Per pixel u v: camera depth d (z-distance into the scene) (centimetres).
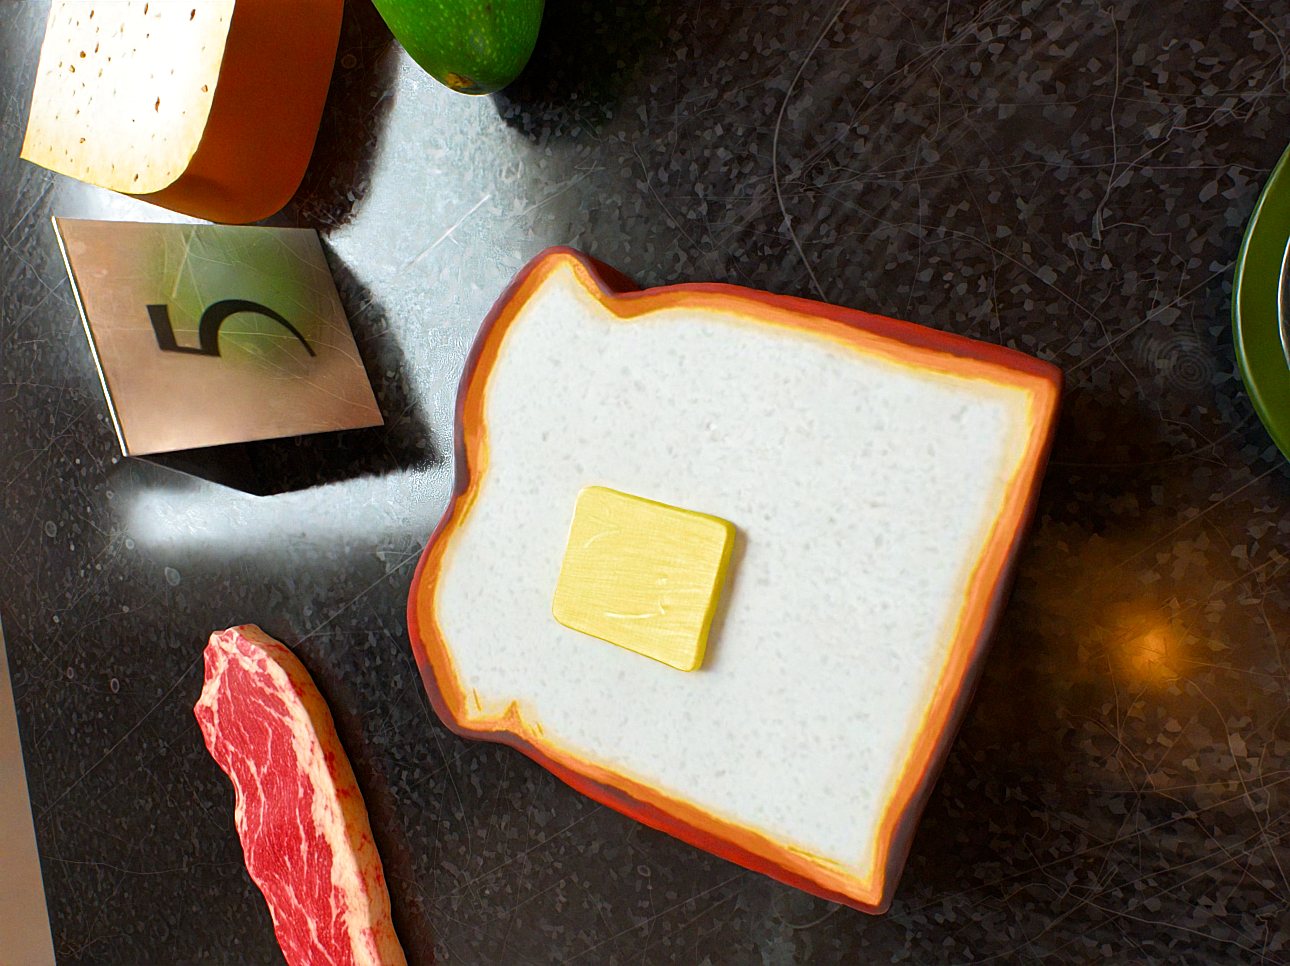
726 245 18.7
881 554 15.1
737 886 18.9
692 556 16.2
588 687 17.6
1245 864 15.0
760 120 18.3
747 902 18.8
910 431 14.9
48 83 26.4
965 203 16.7
